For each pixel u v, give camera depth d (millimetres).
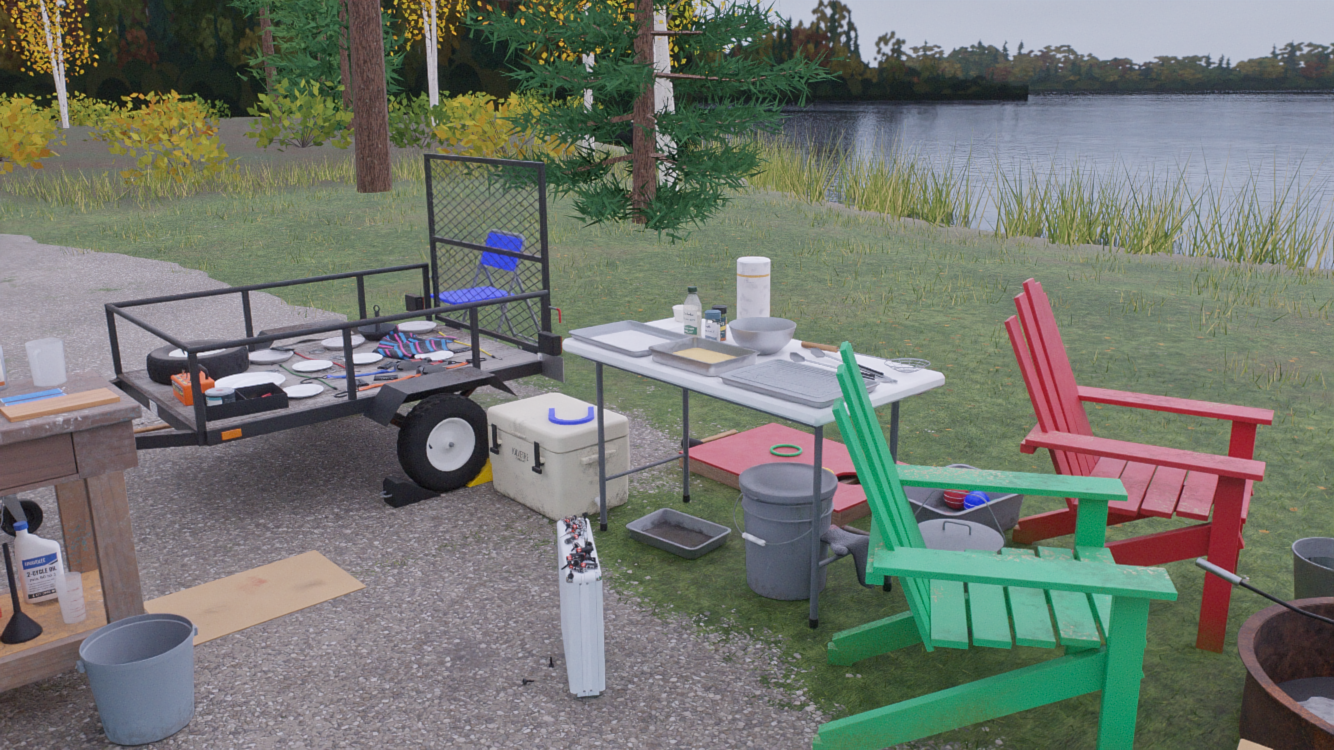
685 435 4187
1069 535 3908
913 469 2955
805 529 3370
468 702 2898
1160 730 2735
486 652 3152
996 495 4085
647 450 4871
